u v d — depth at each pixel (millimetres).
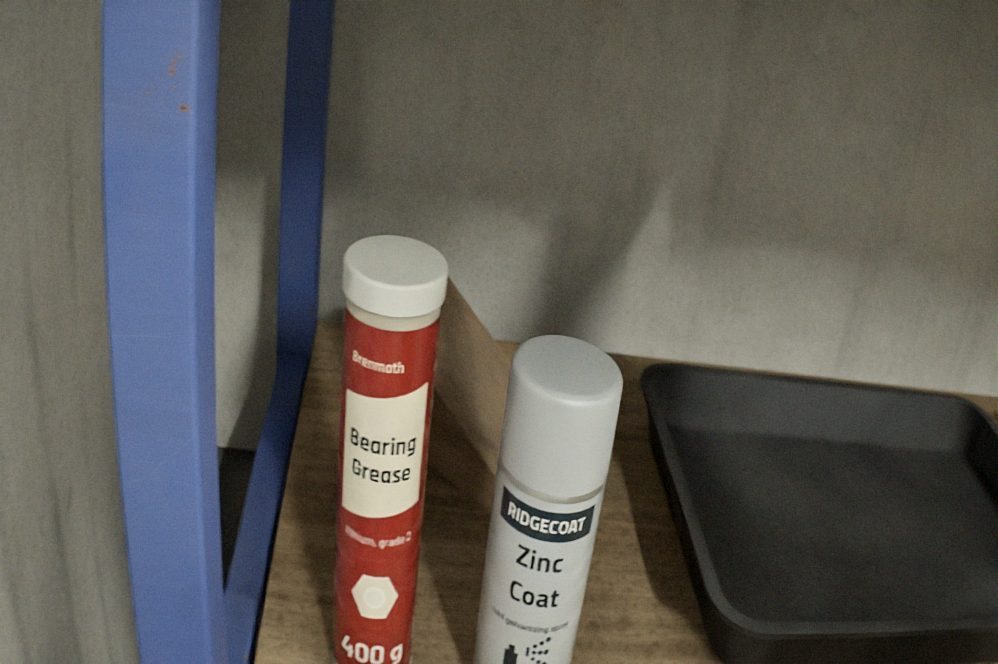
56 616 564
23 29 444
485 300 1072
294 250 872
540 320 1087
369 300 464
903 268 1093
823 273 1088
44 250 516
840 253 1080
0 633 463
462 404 746
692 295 1088
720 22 963
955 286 1109
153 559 391
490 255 1051
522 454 497
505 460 511
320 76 810
